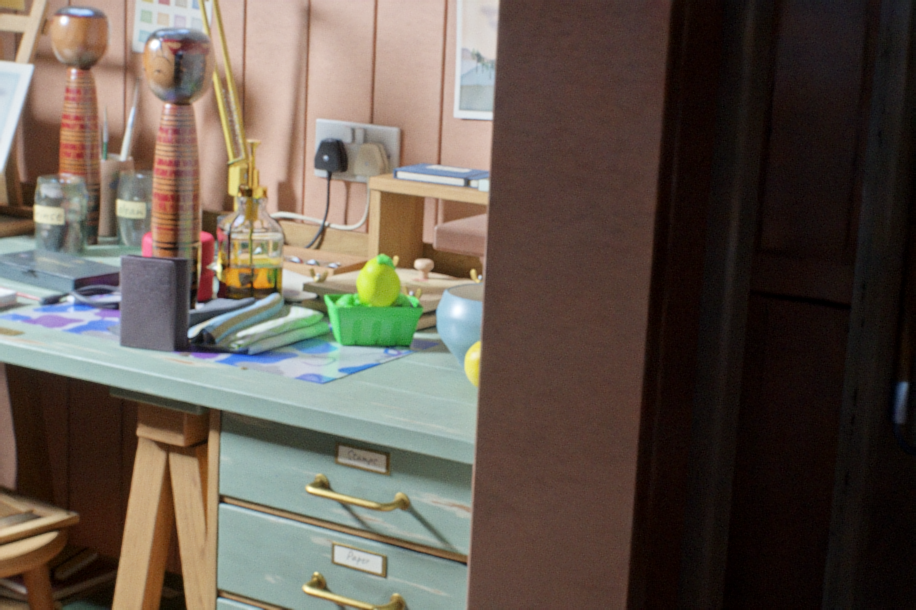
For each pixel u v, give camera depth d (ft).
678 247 3.775
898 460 5.908
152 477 6.697
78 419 9.934
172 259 6.647
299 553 6.267
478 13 8.209
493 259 3.890
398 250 8.259
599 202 3.735
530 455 3.920
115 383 6.456
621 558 3.843
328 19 8.646
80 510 10.037
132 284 6.656
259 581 6.382
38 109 9.718
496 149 3.842
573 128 3.739
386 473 6.012
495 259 3.887
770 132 4.175
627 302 3.738
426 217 8.537
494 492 3.984
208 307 7.219
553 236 3.804
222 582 6.474
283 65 8.831
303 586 6.158
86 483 9.980
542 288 3.838
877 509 5.760
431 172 7.980
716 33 3.785
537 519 3.937
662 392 3.817
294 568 6.289
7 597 8.766
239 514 6.381
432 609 6.008
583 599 3.909
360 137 8.597
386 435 5.870
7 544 7.358
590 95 3.706
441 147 8.446
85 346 6.703
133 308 6.674
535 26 3.747
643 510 3.839
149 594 6.848
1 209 9.557
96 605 8.558
